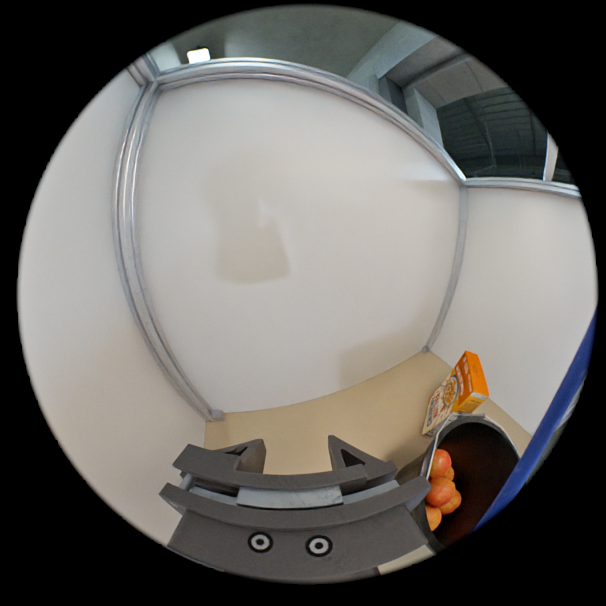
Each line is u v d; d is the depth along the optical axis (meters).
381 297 0.415
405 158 0.268
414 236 0.378
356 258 0.339
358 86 0.120
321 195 0.260
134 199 0.125
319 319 0.368
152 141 0.091
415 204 0.337
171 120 0.085
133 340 0.165
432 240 0.418
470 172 2.255
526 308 0.186
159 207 0.163
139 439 0.076
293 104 0.152
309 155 0.218
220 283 0.263
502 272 0.299
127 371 0.126
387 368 0.632
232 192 0.208
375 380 0.592
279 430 0.380
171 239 0.196
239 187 0.209
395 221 0.336
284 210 0.252
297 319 0.348
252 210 0.234
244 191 0.215
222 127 0.141
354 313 0.400
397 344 0.567
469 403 0.183
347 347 0.446
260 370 0.373
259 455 0.058
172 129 0.099
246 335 0.321
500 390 0.235
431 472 0.109
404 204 0.325
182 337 0.268
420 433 0.300
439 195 0.358
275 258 0.282
